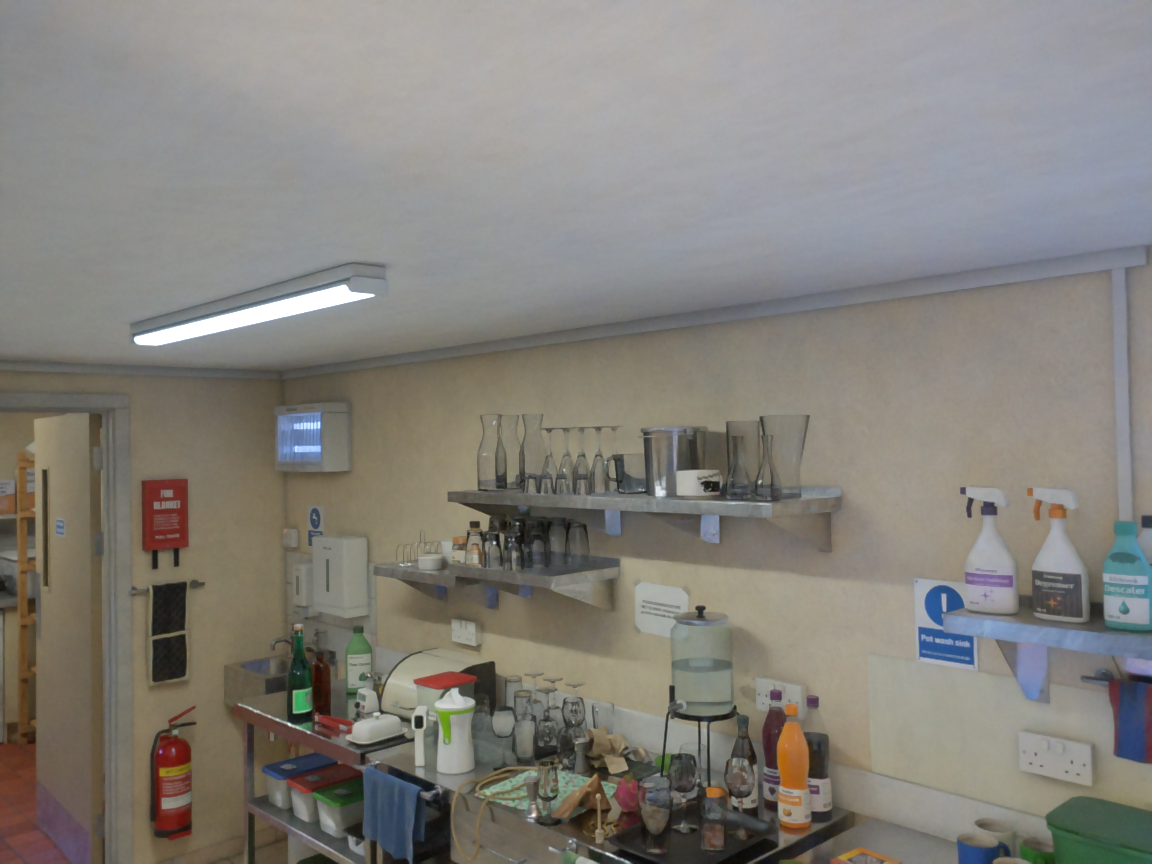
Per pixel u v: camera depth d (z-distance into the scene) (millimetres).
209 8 836
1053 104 1127
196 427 4438
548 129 1167
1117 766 2054
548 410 3337
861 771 2474
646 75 1003
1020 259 2120
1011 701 2207
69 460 4506
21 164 1276
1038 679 2163
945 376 2315
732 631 2773
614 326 3083
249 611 4586
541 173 1355
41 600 4919
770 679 2660
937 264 2155
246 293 2319
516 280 2234
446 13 851
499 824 2549
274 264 1985
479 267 2061
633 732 3044
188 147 1213
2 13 843
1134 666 1973
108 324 2870
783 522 2395
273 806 3651
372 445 4153
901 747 2400
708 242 1852
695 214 1621
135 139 1180
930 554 2344
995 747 2234
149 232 1678
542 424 3360
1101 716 2074
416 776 2825
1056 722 2139
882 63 988
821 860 2206
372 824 2888
